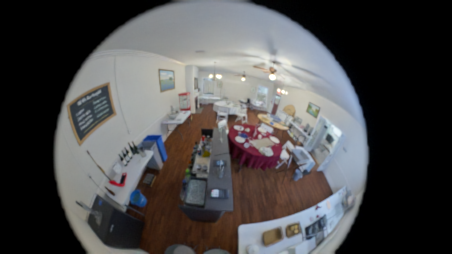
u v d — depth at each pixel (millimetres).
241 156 1928
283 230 718
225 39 939
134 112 1590
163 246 1010
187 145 3109
